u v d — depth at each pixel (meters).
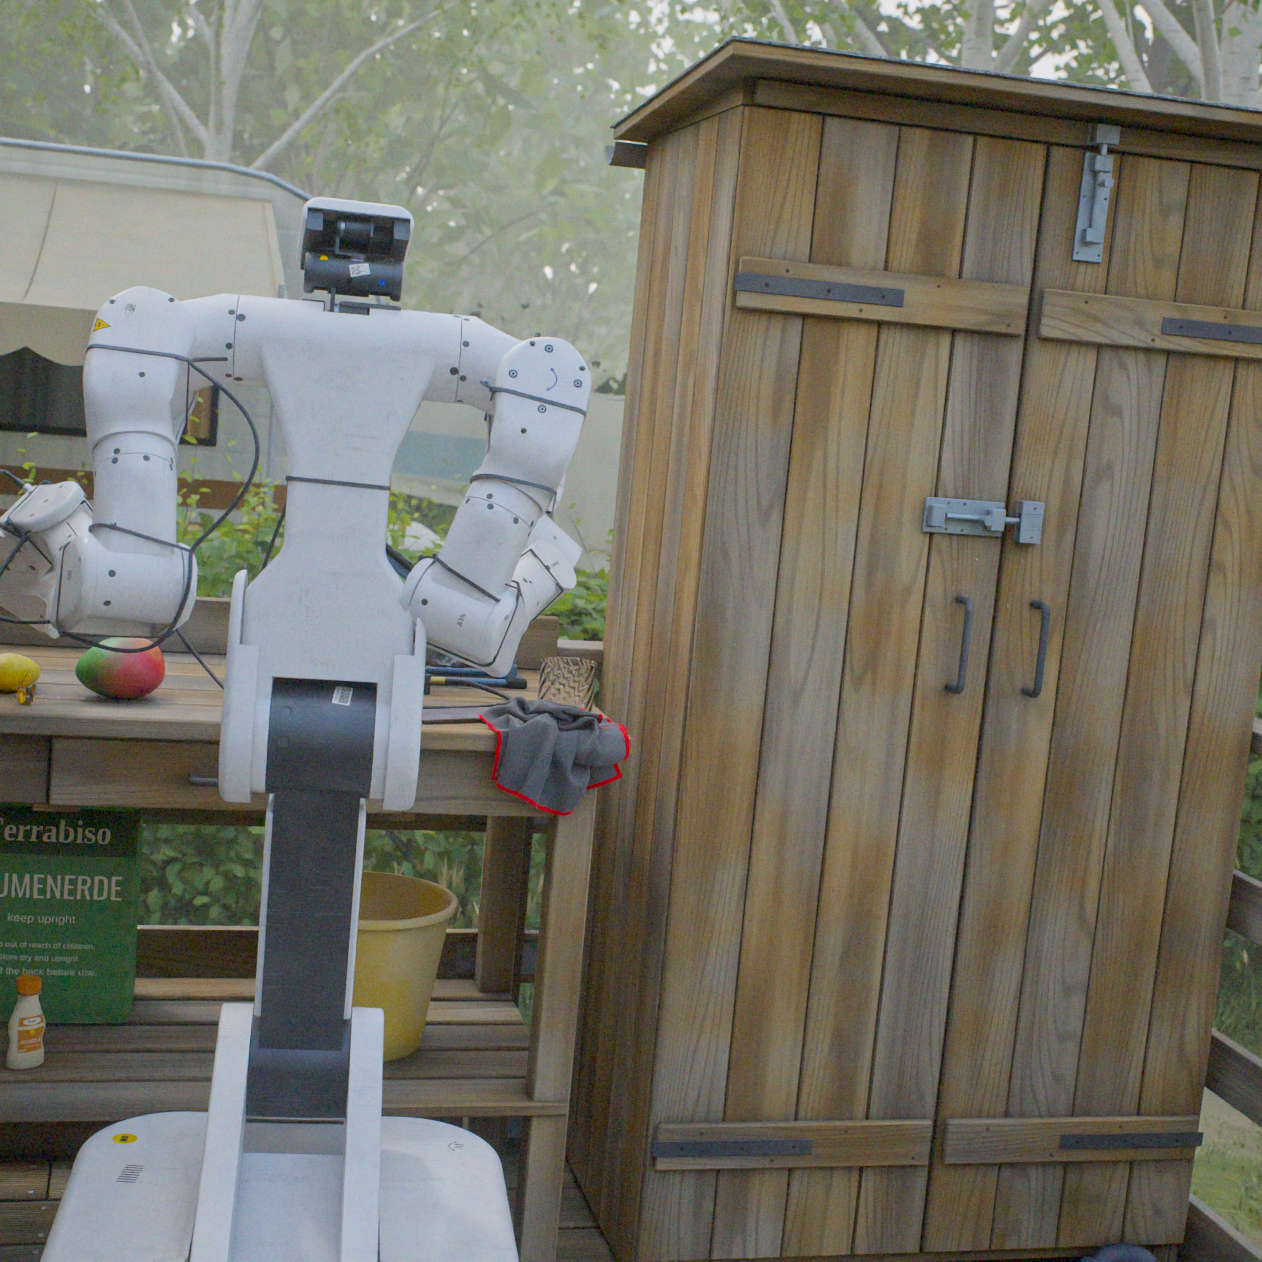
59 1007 2.838
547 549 2.436
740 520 2.648
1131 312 2.731
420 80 36.936
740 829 2.718
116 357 2.035
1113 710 2.837
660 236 2.959
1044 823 2.837
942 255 2.662
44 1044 2.751
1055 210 2.693
